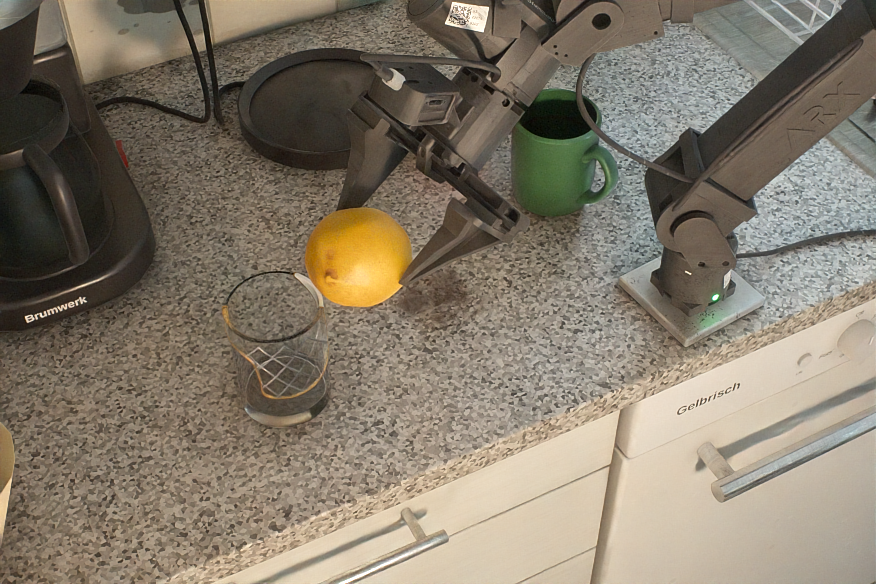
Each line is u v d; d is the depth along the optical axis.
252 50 1.324
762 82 0.914
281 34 1.345
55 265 1.027
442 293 1.062
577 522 1.194
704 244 0.956
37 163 0.931
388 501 0.932
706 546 1.360
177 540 0.886
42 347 1.020
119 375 0.997
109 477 0.925
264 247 1.104
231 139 1.214
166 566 0.870
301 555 0.998
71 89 1.114
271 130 1.199
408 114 0.791
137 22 1.264
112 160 1.128
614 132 1.219
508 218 0.844
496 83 0.835
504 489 1.083
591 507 1.187
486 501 1.082
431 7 0.810
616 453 1.145
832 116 0.883
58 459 0.937
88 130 1.155
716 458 1.171
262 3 1.321
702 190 0.918
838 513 1.492
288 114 1.216
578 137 1.061
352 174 0.904
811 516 1.455
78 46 1.250
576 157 1.074
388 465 0.933
